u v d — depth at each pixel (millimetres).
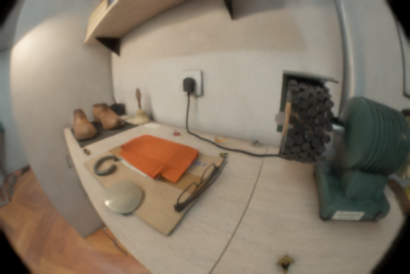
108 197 170
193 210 178
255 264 90
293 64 275
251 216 161
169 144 305
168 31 438
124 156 269
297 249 92
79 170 235
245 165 285
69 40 426
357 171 99
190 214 171
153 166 248
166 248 116
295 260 79
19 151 912
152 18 456
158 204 181
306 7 189
